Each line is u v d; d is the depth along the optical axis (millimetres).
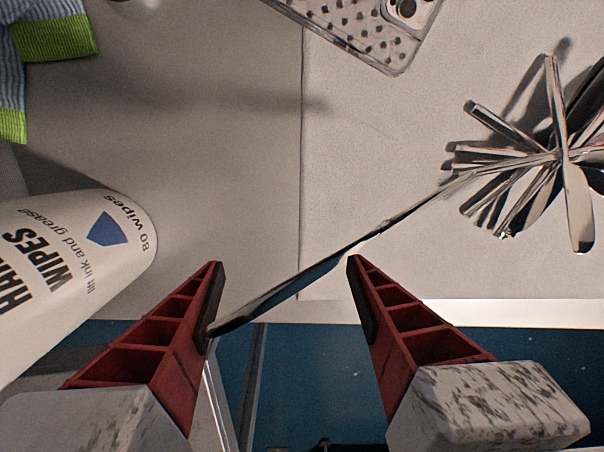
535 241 262
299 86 214
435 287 272
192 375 68
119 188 232
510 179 235
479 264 266
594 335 1302
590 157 206
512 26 208
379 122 224
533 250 264
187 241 248
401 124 225
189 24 199
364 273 85
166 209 238
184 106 215
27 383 344
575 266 271
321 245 254
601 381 1391
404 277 267
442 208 247
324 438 1421
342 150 229
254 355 761
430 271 266
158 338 72
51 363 364
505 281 273
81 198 191
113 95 211
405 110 222
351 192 240
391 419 64
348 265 96
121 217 205
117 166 226
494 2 203
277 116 220
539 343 1303
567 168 194
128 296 261
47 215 155
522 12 205
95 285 165
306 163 232
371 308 76
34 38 194
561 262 269
